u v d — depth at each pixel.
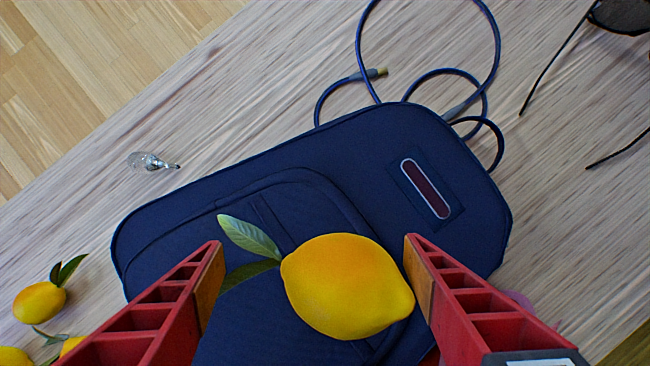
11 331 0.412
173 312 0.104
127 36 0.990
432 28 0.421
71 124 0.979
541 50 0.415
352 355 0.272
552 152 0.408
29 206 0.421
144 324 0.108
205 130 0.420
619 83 0.411
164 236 0.274
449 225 0.305
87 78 0.986
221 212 0.279
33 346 0.410
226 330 0.261
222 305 0.264
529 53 0.416
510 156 0.409
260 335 0.262
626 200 0.403
